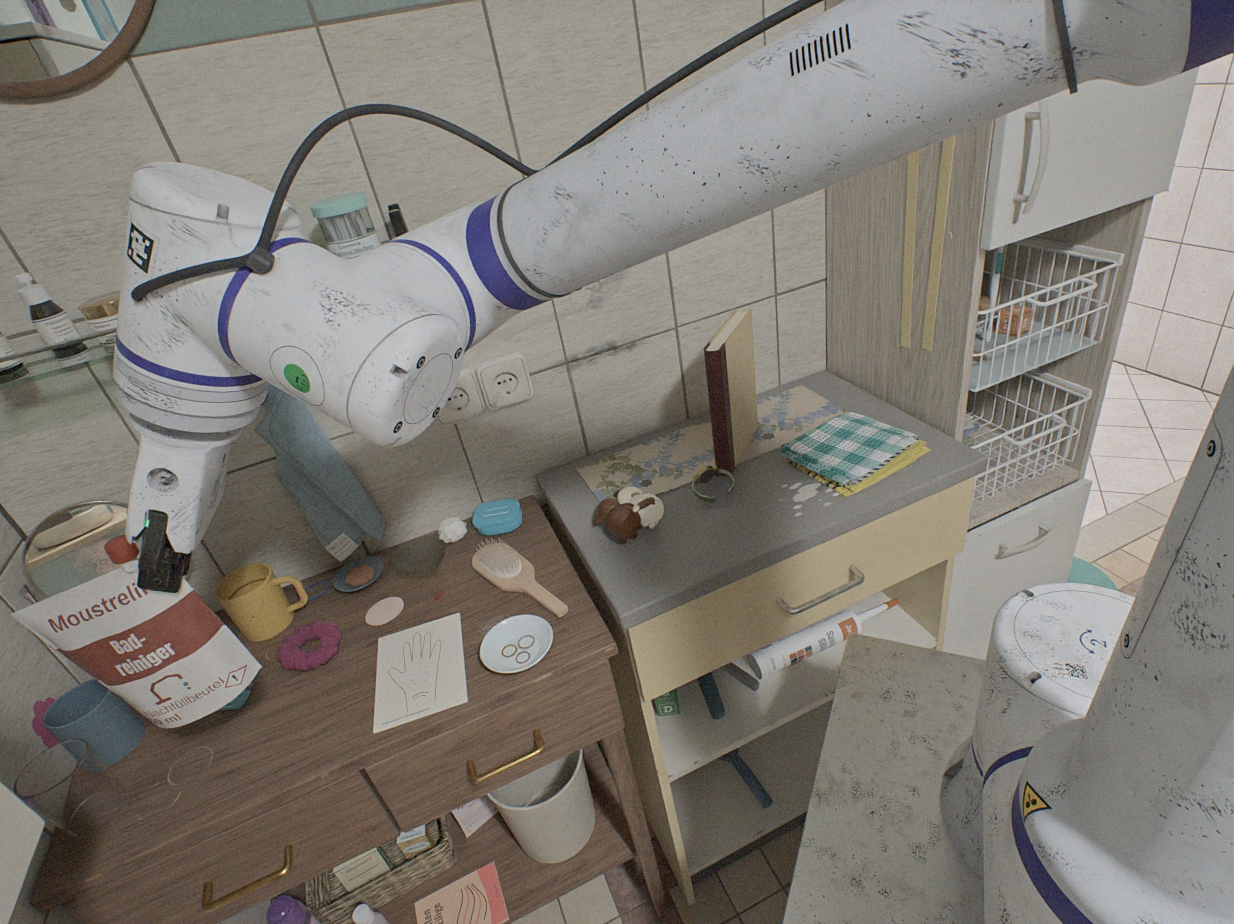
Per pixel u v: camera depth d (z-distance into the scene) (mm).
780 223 1135
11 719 762
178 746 830
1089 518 2014
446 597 982
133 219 421
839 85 339
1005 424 1364
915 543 1034
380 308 420
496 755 864
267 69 779
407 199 897
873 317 1135
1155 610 312
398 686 848
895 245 1031
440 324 433
